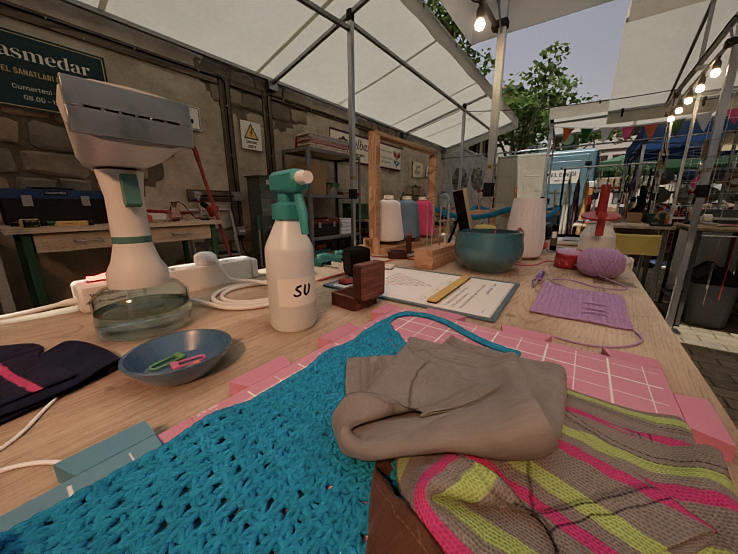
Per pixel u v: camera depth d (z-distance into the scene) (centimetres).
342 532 12.6
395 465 15.8
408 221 105.3
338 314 42.0
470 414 14.1
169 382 24.5
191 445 16.9
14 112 162.8
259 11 203.0
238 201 268.9
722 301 209.3
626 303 46.8
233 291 53.0
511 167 547.3
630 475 13.4
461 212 97.9
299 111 315.2
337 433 16.2
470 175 783.5
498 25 154.0
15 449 18.8
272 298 35.4
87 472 15.7
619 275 65.3
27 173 170.5
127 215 33.0
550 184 552.2
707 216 237.5
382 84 324.6
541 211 79.9
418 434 14.0
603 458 14.4
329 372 24.5
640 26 262.8
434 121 463.6
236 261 59.3
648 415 19.3
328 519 13.0
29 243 131.9
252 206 266.9
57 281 185.1
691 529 11.1
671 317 208.2
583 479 13.3
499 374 21.1
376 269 43.3
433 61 302.5
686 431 17.2
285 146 307.2
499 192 567.3
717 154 184.3
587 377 24.7
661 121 422.7
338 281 56.9
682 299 214.5
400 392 20.5
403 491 13.0
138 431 18.5
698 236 203.9
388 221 95.2
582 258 63.6
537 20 153.0
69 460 16.4
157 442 17.7
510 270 70.1
